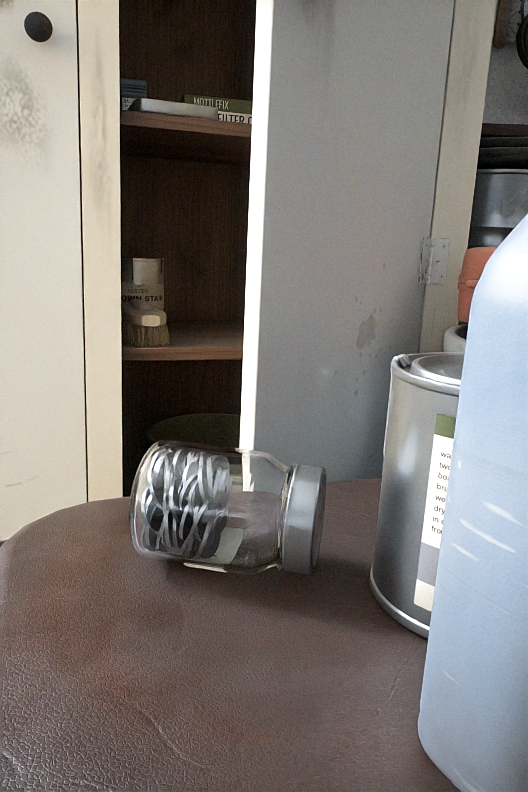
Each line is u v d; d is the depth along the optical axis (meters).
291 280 0.669
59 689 0.257
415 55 0.838
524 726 0.188
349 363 0.827
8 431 0.877
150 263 1.114
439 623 0.213
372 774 0.221
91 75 0.803
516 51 1.508
